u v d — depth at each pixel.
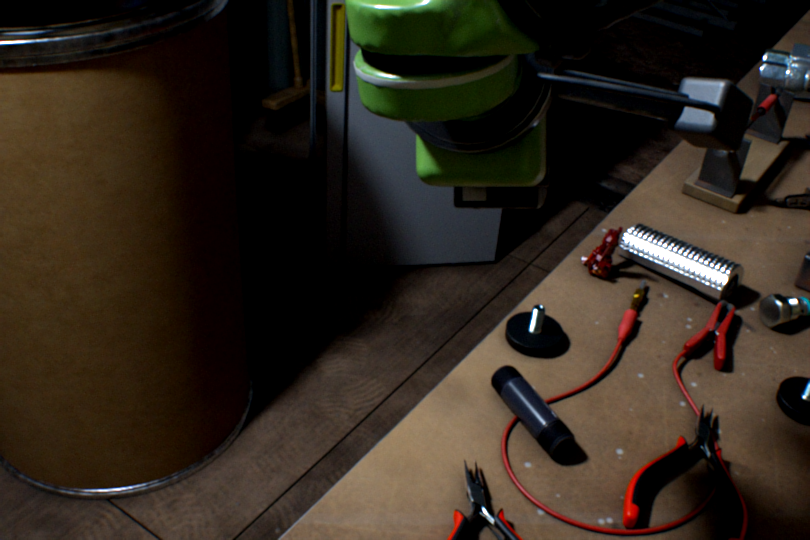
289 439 1.741
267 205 2.457
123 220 1.264
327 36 1.836
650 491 0.538
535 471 0.547
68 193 1.198
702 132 0.331
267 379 1.879
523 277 2.258
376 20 0.259
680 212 0.826
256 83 2.925
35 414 1.453
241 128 2.835
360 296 2.144
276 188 2.537
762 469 0.559
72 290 1.295
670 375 0.631
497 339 0.652
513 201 0.411
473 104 0.272
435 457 0.551
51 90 1.103
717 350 0.640
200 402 1.579
